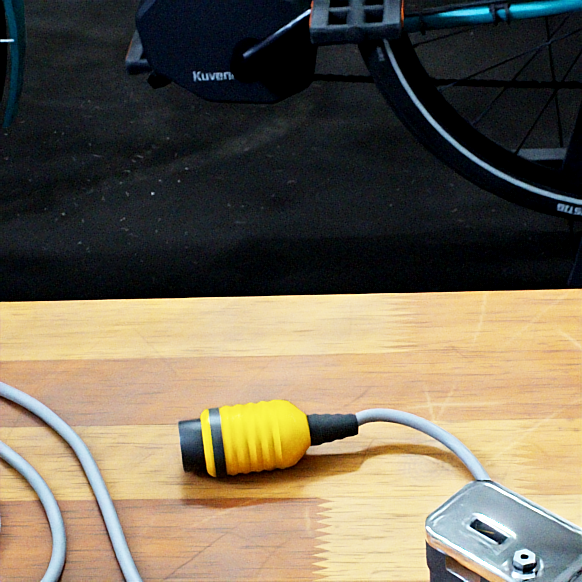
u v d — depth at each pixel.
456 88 2.587
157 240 2.308
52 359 0.699
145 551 0.603
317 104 2.579
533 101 2.539
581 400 0.653
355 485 0.623
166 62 2.074
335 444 0.643
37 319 0.722
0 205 2.410
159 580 0.591
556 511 0.605
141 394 0.676
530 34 2.712
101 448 0.651
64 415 0.669
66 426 0.656
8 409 0.674
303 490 0.623
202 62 2.071
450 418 0.650
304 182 2.401
